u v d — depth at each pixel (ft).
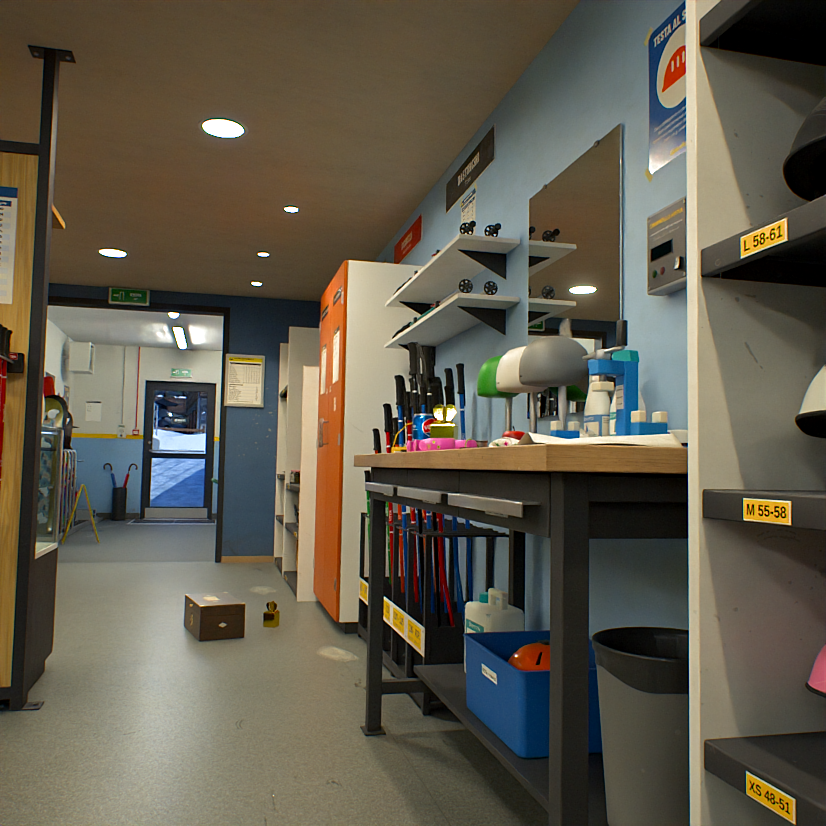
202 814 6.334
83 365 35.033
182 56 9.518
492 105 10.644
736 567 3.614
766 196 3.778
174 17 8.687
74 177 13.656
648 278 6.386
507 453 4.172
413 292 12.408
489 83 10.038
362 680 10.387
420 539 9.626
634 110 7.058
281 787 6.894
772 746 3.434
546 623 8.513
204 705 9.184
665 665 4.432
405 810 6.481
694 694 3.564
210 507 39.522
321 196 14.378
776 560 3.666
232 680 10.266
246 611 15.085
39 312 9.176
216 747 7.834
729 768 3.328
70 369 34.895
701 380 3.631
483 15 8.534
